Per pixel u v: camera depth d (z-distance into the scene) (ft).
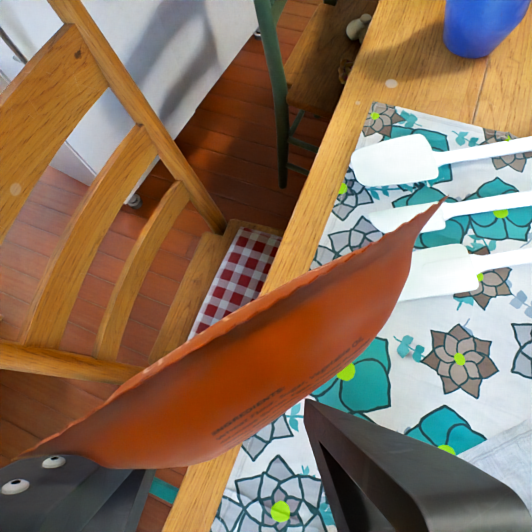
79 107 1.320
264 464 1.082
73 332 3.885
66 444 0.177
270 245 2.316
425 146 1.331
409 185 1.326
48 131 1.245
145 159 1.694
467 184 1.324
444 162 1.330
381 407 1.104
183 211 4.254
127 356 3.748
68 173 3.893
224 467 1.091
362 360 1.147
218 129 4.603
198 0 3.389
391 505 0.238
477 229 1.264
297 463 1.075
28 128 1.174
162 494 2.903
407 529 0.219
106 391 3.649
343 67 2.732
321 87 2.817
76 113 1.319
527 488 0.998
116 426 0.193
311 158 4.345
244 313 0.250
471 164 1.350
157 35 3.130
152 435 0.211
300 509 1.034
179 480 3.322
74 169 3.560
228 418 0.239
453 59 1.524
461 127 1.405
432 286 1.184
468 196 1.308
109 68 1.325
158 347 2.257
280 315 0.216
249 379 0.229
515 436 1.039
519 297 1.175
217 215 2.361
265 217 4.134
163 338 2.273
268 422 0.300
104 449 0.199
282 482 1.061
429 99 1.467
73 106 1.296
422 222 0.229
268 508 1.041
